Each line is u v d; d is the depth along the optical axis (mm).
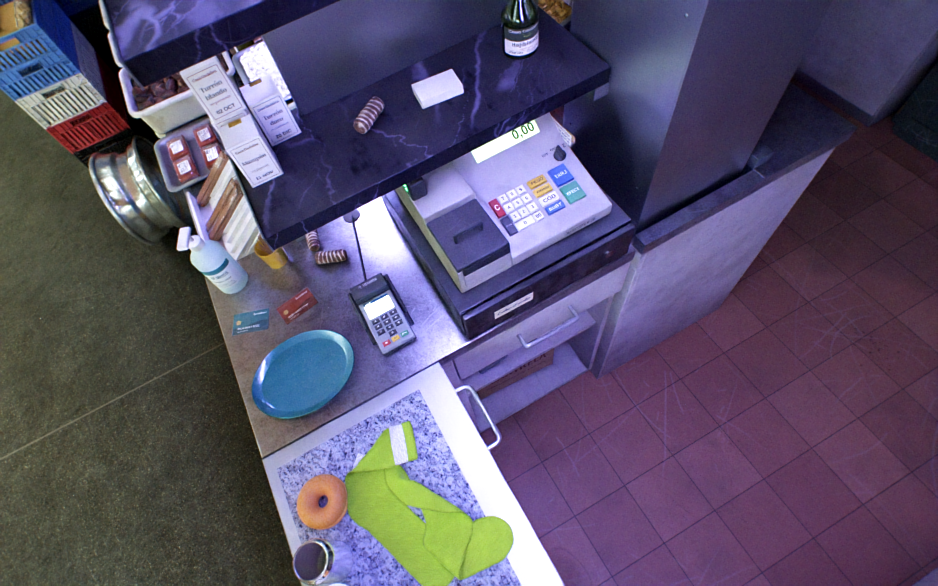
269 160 876
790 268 1988
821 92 2376
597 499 1685
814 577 1502
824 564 1514
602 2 872
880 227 2019
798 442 1684
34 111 2237
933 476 1583
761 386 1787
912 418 1671
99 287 2441
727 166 1114
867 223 2035
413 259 1169
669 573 1557
